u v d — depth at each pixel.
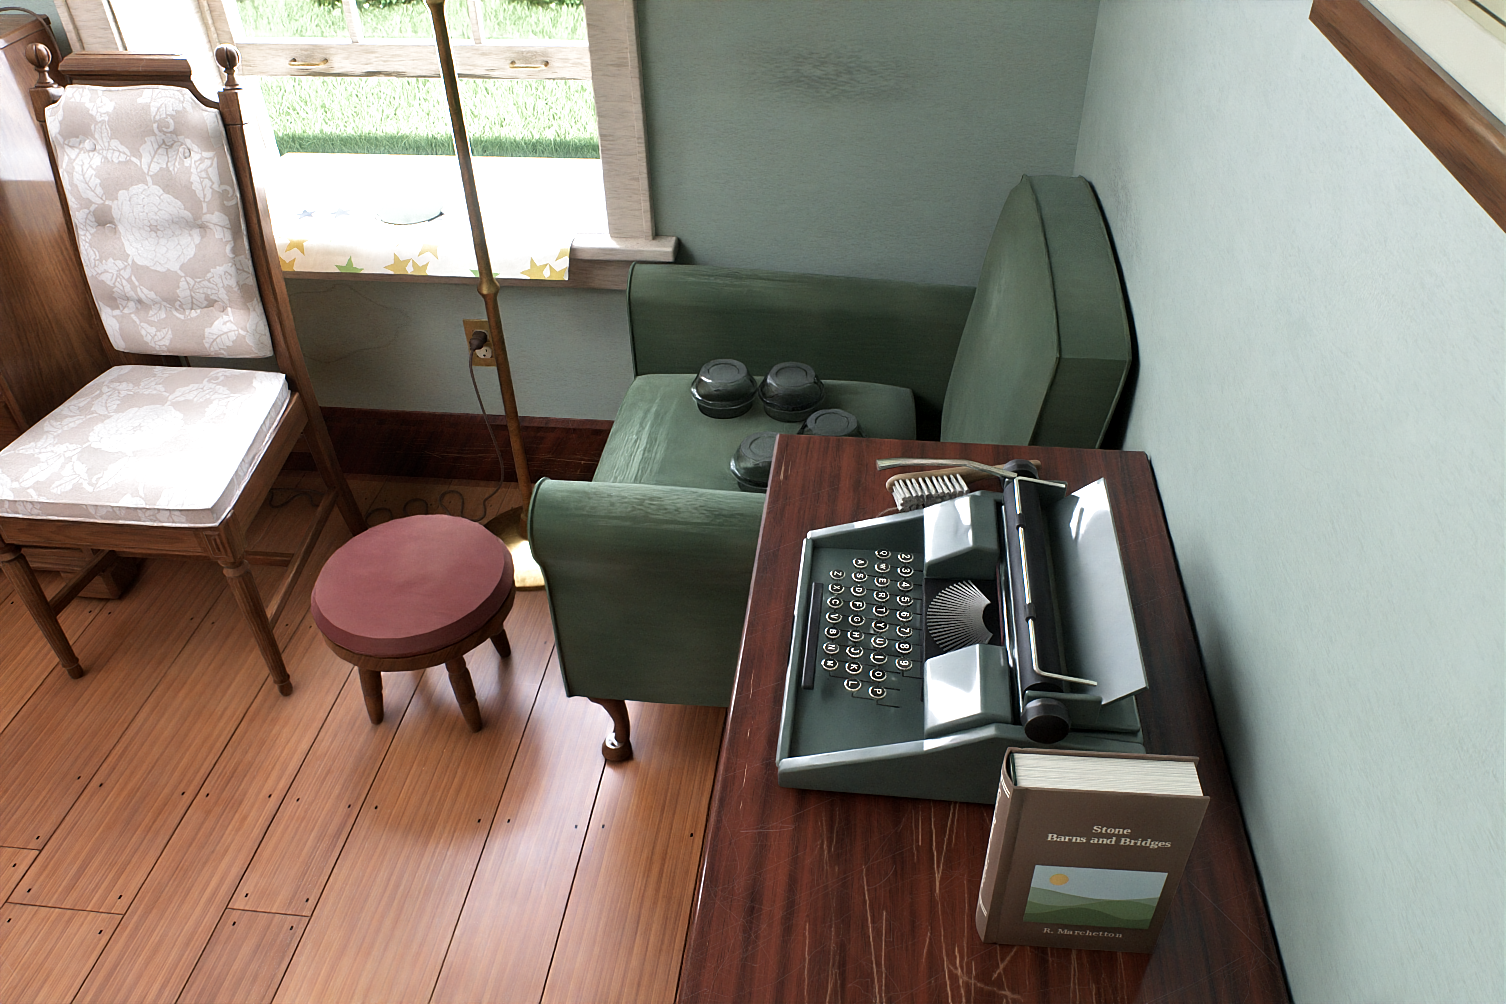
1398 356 0.719
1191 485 1.172
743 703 1.059
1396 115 0.740
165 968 1.703
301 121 4.505
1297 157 0.917
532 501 1.587
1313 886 0.805
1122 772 0.758
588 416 2.511
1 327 1.999
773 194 2.138
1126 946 0.849
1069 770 0.760
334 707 2.103
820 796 0.974
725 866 0.923
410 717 2.079
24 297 2.049
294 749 2.027
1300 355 0.888
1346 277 0.807
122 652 2.228
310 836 1.881
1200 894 0.892
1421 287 0.693
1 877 1.833
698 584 1.644
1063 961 0.851
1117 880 0.799
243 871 1.832
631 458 1.929
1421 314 0.691
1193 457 1.171
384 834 1.881
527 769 1.979
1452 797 0.624
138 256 2.015
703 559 1.575
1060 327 1.470
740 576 1.611
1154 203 1.403
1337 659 0.787
